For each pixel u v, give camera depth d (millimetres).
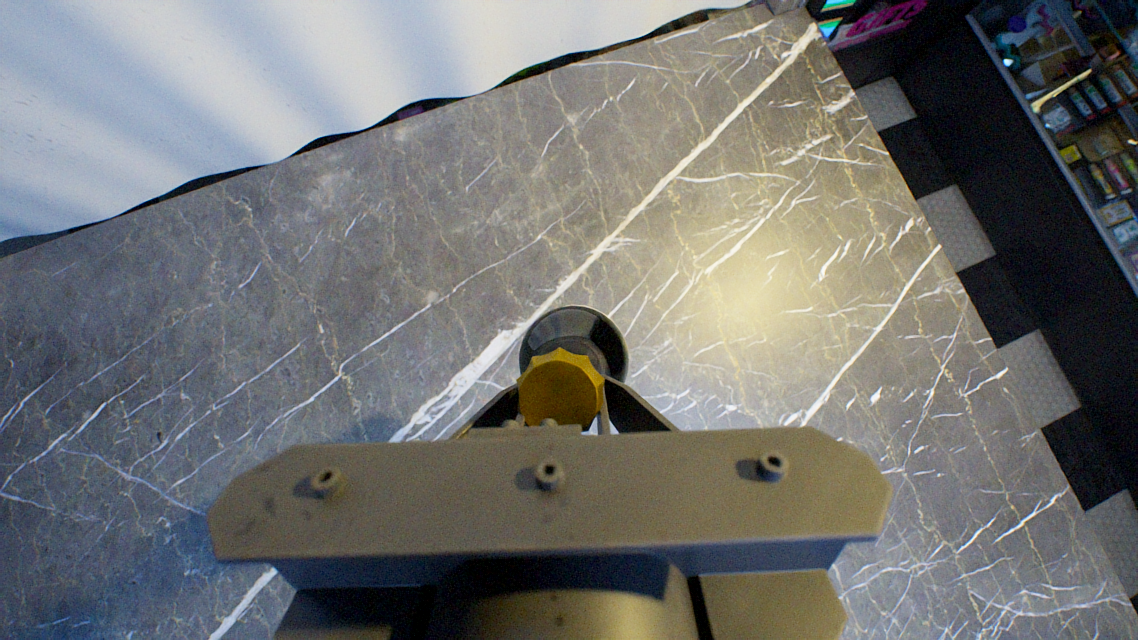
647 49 622
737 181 593
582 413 111
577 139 591
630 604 67
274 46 425
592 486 65
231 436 500
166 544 476
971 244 1431
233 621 466
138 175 505
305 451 73
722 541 57
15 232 515
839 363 555
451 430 515
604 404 116
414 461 70
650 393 535
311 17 415
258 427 503
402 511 62
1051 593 518
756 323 558
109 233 534
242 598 471
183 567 473
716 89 617
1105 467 1321
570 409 111
